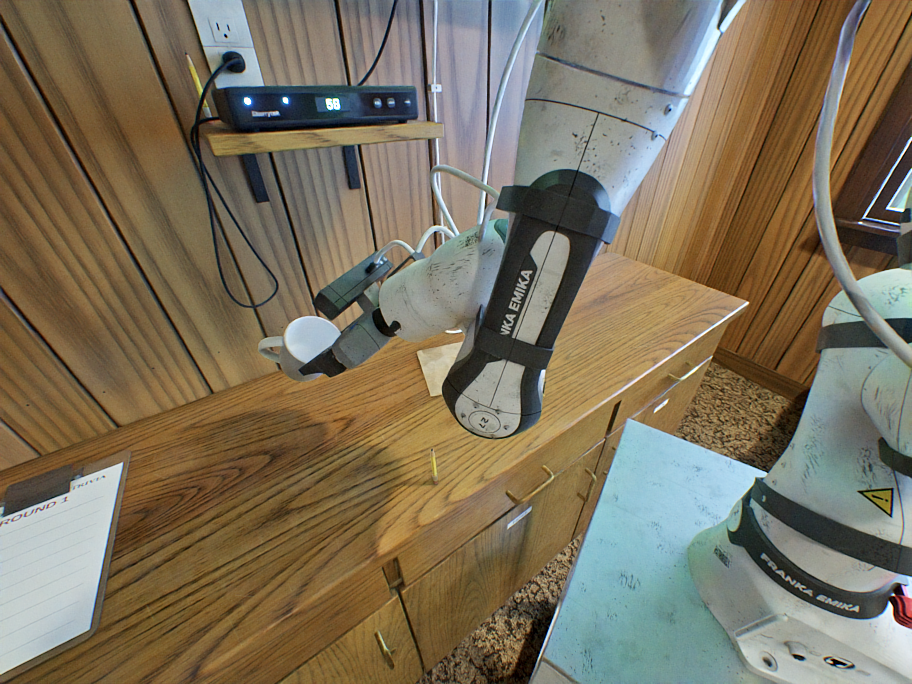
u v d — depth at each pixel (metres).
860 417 0.282
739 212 1.857
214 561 0.480
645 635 0.385
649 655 0.371
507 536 0.822
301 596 0.446
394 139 0.480
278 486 0.574
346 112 0.444
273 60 0.566
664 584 0.426
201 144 0.563
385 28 0.635
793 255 1.732
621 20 0.184
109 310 0.591
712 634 0.385
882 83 1.327
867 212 1.508
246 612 0.432
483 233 0.314
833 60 1.409
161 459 0.616
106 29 0.453
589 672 0.360
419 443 0.645
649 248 1.611
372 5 0.608
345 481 0.581
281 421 0.689
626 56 0.192
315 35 0.582
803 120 1.542
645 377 0.809
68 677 0.379
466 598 0.860
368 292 0.430
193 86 0.526
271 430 0.670
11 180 0.464
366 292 0.427
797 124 1.562
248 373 0.785
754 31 1.308
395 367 0.824
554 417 0.694
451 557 0.687
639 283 1.178
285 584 0.458
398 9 0.632
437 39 0.693
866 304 0.163
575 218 0.220
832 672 0.346
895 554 0.258
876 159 1.395
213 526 0.520
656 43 0.187
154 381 0.681
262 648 0.430
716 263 2.032
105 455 0.622
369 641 0.649
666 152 1.338
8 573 0.460
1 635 0.405
